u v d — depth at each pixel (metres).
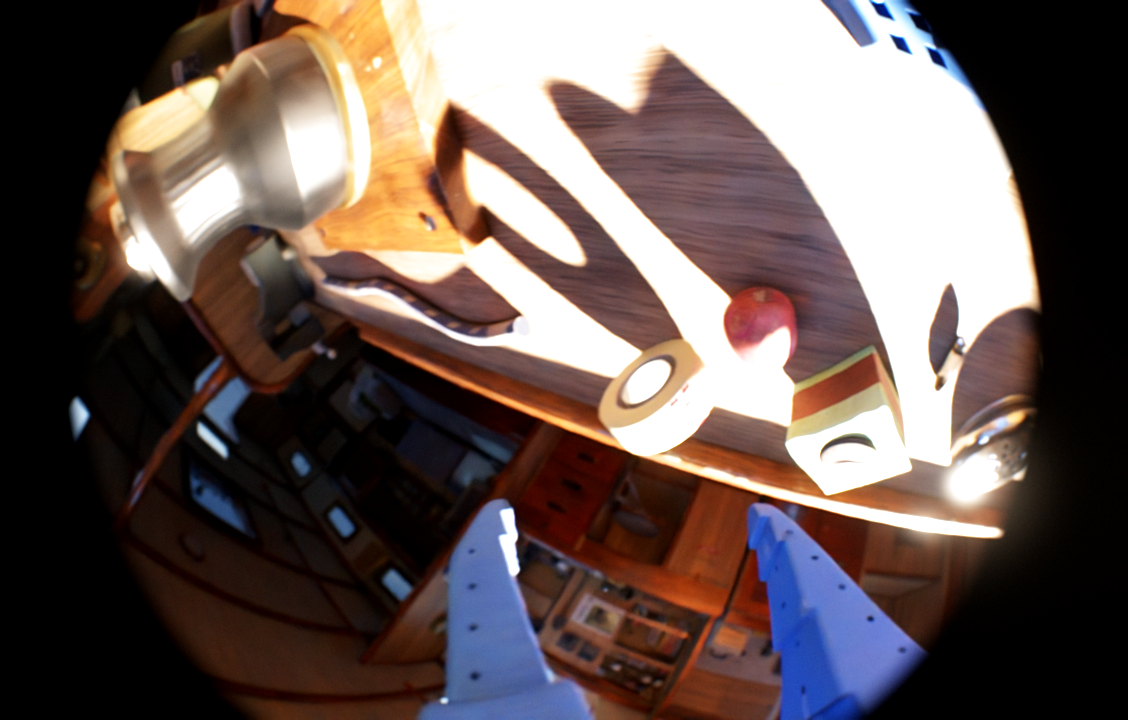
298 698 0.389
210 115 0.080
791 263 0.104
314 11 0.089
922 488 0.110
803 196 0.086
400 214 0.175
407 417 2.941
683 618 1.408
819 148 0.072
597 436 0.236
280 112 0.095
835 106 0.055
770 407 0.154
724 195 0.104
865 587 0.970
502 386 0.283
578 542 1.519
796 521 1.255
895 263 0.075
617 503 1.919
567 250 0.162
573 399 0.255
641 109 0.098
